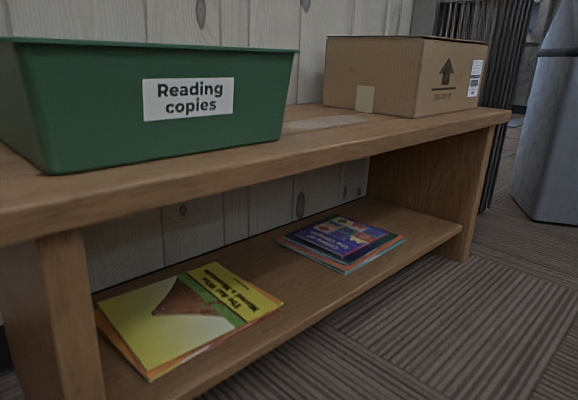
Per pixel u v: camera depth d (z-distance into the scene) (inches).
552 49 58.80
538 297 41.06
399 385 29.44
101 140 16.46
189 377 23.36
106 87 15.86
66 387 16.40
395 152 50.41
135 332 26.02
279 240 39.61
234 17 34.95
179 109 18.40
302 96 43.29
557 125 55.15
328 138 25.05
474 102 42.26
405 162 49.71
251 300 29.78
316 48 42.87
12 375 29.21
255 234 43.87
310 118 33.01
